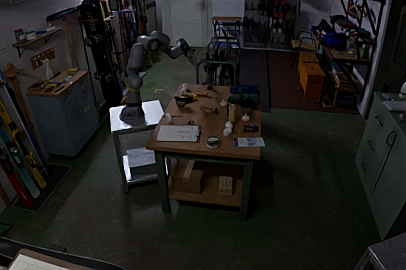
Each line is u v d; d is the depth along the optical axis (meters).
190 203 2.627
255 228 2.355
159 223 2.439
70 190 2.794
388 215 2.028
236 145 2.060
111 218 2.491
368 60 3.502
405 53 5.281
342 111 3.944
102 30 3.584
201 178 2.419
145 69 5.519
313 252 2.111
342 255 2.058
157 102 2.762
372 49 3.444
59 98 2.753
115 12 4.405
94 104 3.803
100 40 3.585
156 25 6.568
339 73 4.049
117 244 2.256
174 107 2.567
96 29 3.594
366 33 3.550
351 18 4.340
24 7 2.584
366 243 2.123
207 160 2.151
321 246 2.151
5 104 2.520
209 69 3.033
